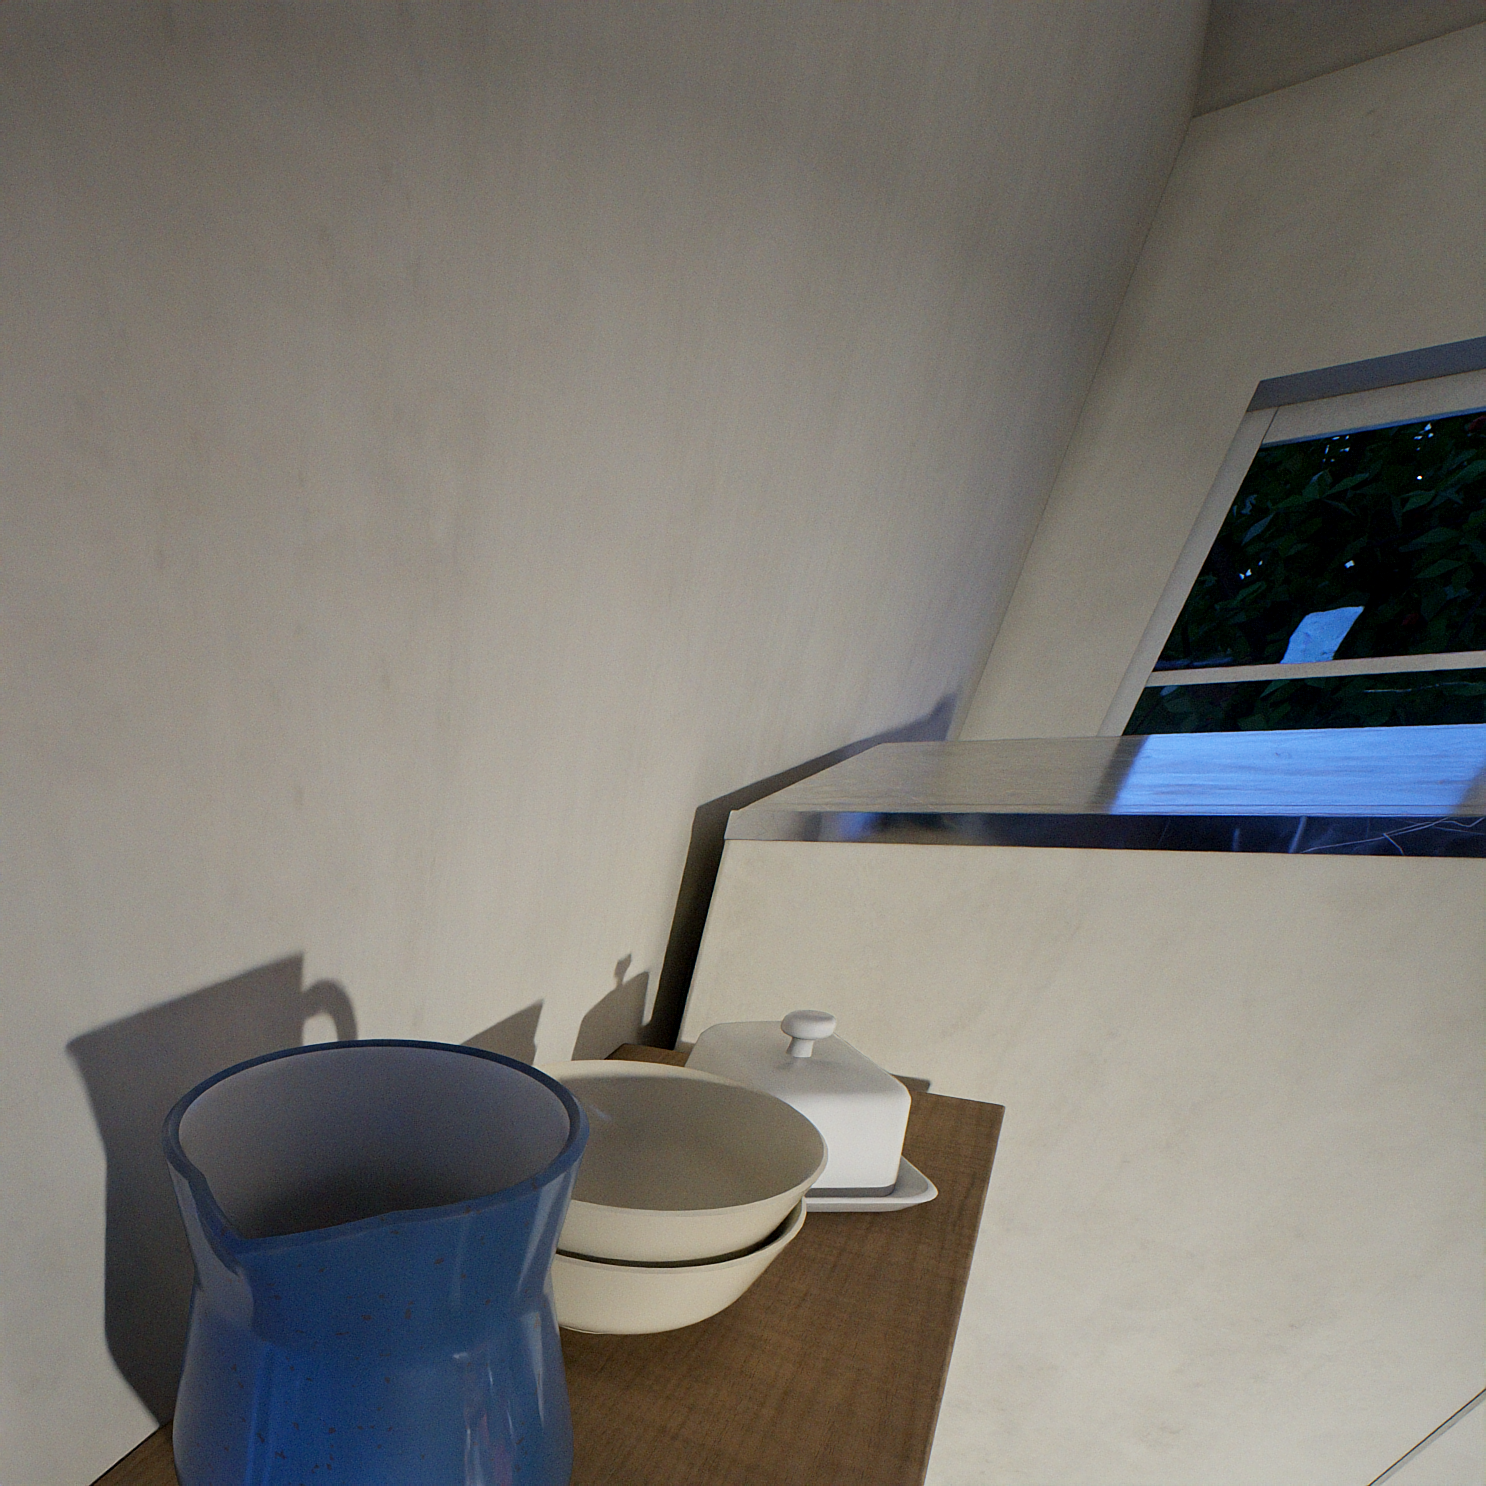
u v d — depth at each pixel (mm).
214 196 182
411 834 325
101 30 156
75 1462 296
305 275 206
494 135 237
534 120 247
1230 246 1398
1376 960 419
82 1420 291
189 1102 188
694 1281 291
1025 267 805
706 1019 634
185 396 192
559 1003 512
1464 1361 471
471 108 228
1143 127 1044
